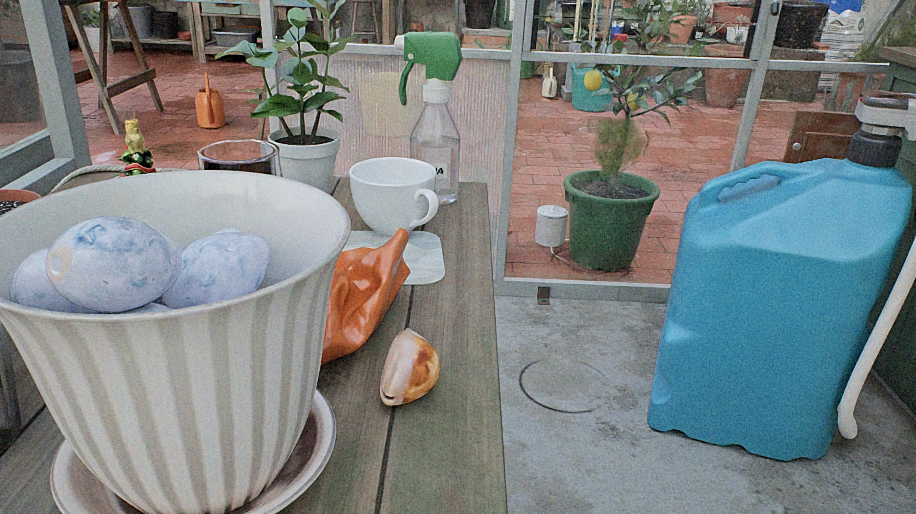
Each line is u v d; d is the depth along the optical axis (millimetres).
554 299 2326
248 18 6147
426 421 501
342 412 507
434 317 633
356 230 805
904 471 1638
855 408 1848
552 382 1901
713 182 1630
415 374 499
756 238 1468
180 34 5900
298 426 402
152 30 6220
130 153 621
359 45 1992
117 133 3835
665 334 1641
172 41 5888
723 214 1582
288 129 872
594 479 1573
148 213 444
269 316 328
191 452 349
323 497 432
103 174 944
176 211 451
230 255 383
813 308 1471
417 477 450
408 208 754
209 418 341
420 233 798
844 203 1454
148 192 444
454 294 674
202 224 457
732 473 1608
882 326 1443
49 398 344
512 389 1866
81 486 405
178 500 374
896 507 1535
